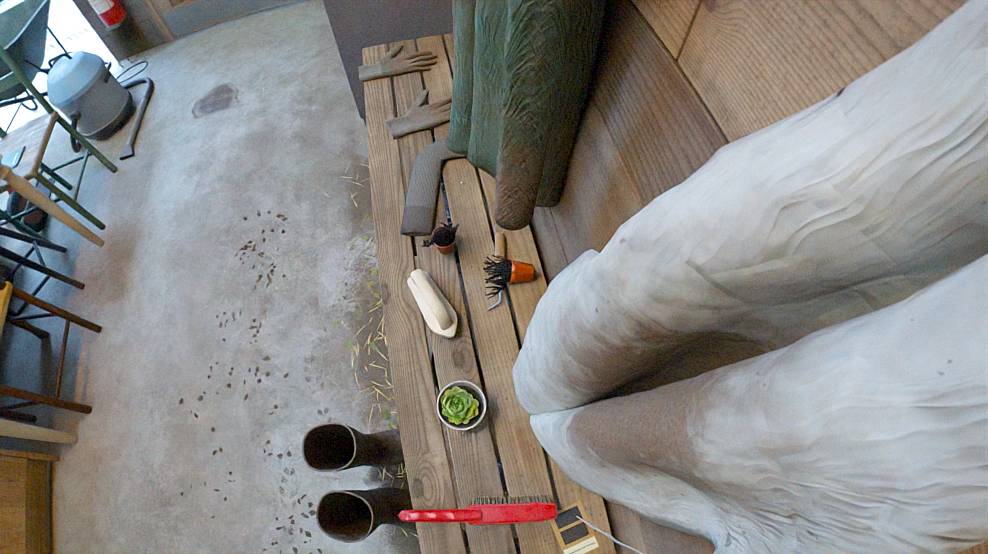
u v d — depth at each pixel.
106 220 1.556
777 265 0.176
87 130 1.661
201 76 1.924
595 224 0.610
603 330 0.334
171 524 1.082
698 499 0.324
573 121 0.561
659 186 0.405
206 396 1.258
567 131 0.579
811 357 0.156
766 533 0.218
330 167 1.627
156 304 1.391
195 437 1.201
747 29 0.231
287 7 2.160
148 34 2.005
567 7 0.322
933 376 0.095
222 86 1.874
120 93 1.715
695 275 0.223
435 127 1.116
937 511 0.092
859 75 0.162
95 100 1.574
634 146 0.438
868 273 0.156
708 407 0.223
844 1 0.155
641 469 0.361
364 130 1.706
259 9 2.134
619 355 0.352
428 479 0.768
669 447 0.254
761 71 0.231
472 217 0.998
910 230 0.120
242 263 1.455
